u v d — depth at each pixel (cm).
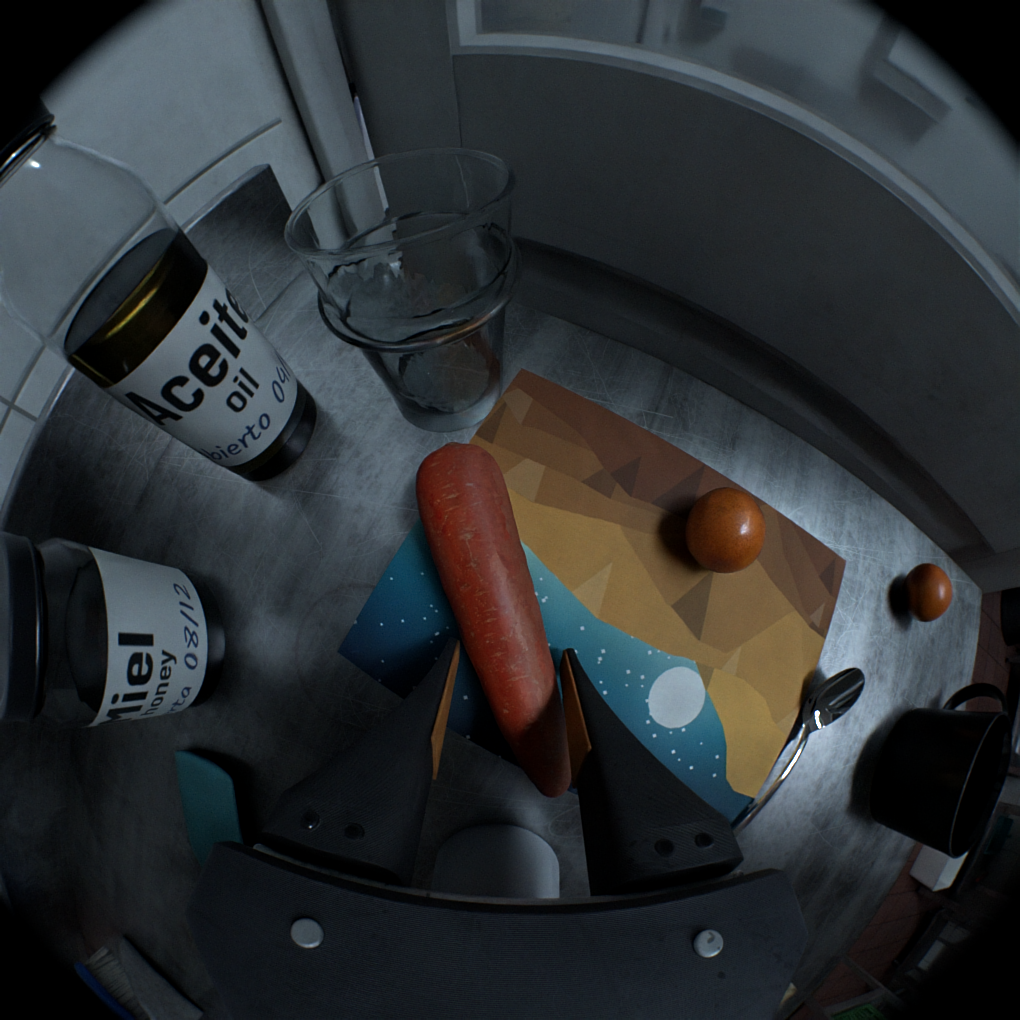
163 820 12.9
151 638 11.0
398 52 12.4
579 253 27.0
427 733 9.2
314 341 21.5
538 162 20.0
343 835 5.4
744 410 19.6
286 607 17.0
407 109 17.7
